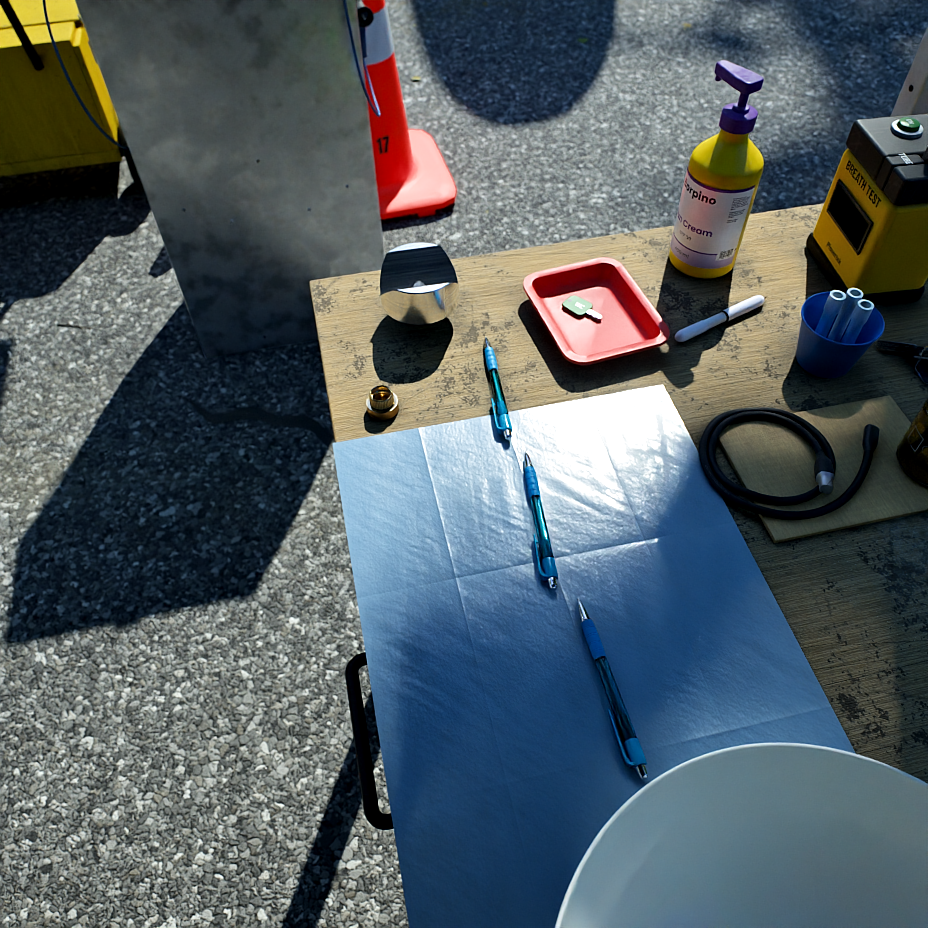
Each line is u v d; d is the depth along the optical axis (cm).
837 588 63.4
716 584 63.6
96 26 131.3
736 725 56.6
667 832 47.0
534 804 53.5
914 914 45.9
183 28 134.5
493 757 55.5
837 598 62.9
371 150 159.2
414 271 81.0
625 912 45.9
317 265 177.1
